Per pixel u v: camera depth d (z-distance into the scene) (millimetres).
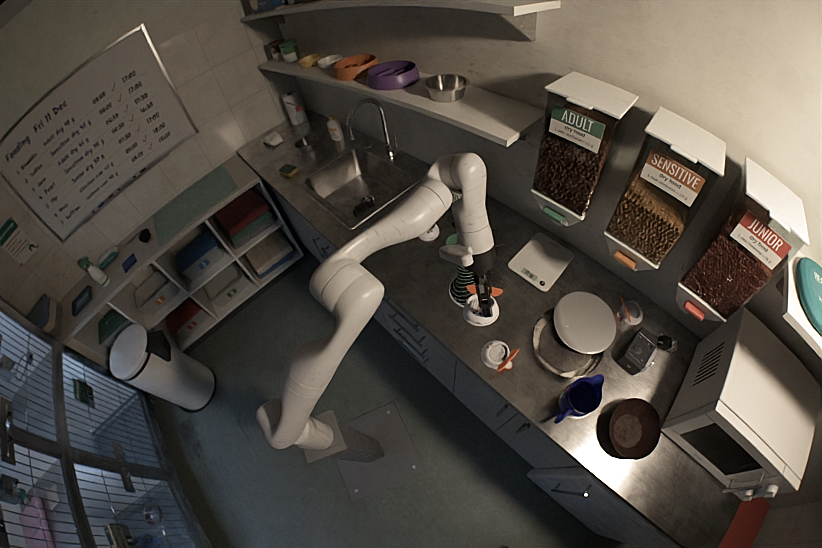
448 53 948
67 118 1045
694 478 517
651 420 647
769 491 273
